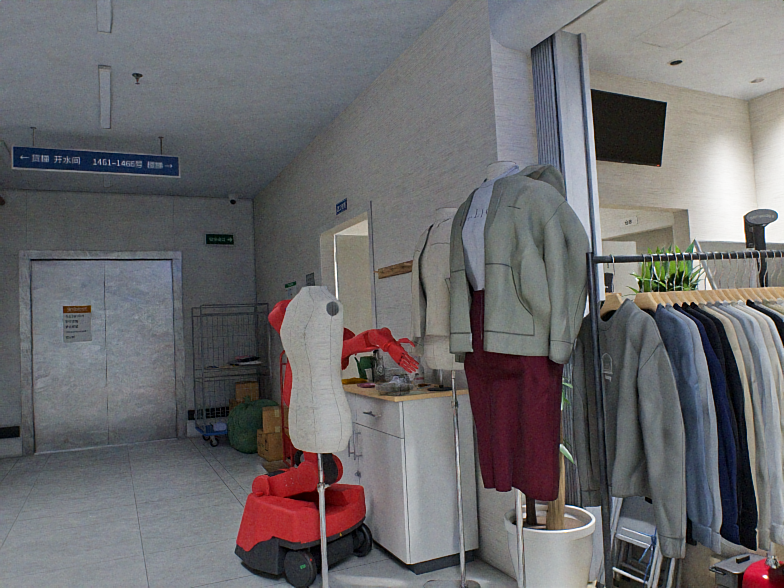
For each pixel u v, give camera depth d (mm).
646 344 1686
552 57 2937
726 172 4466
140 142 5352
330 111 4837
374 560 3199
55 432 6772
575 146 2946
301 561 2864
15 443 6520
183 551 3451
